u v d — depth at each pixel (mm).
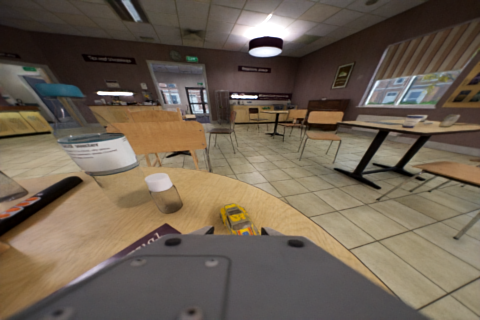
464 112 2381
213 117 6056
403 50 2926
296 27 3386
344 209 1138
